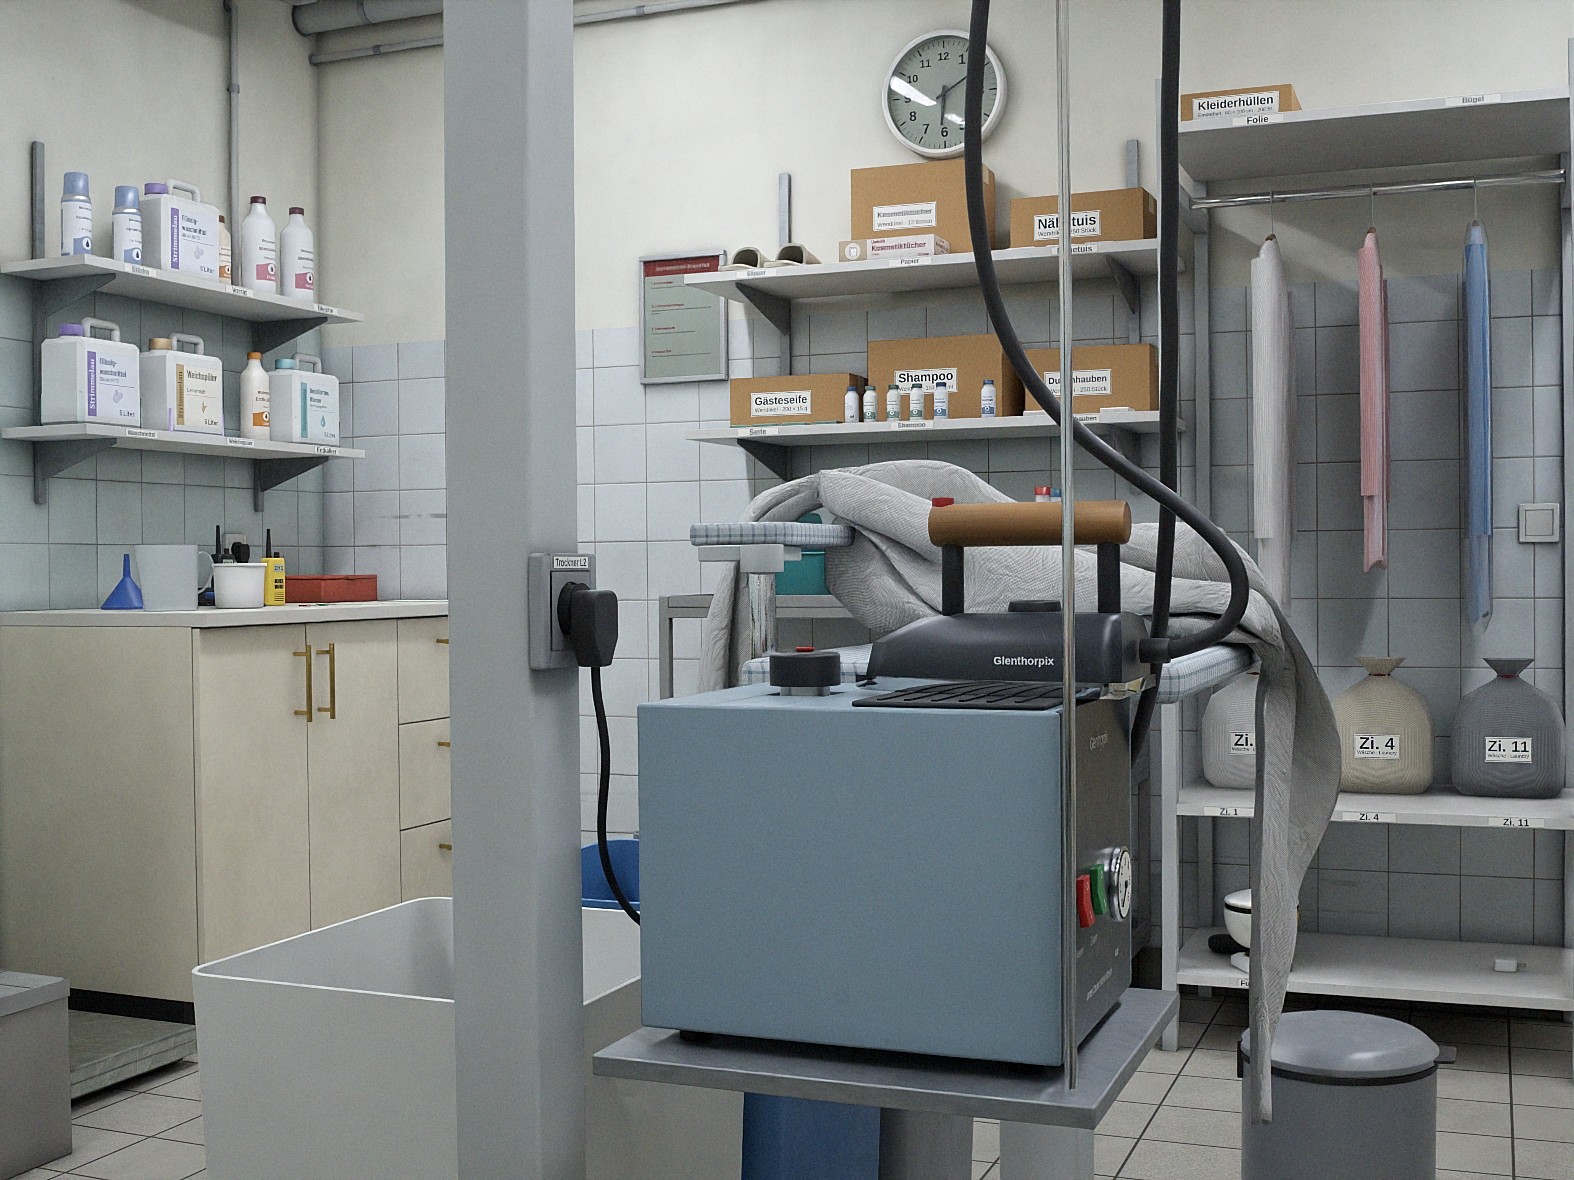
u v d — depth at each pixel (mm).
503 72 1222
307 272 4501
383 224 4762
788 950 1185
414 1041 1472
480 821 1239
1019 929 1124
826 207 4280
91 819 3650
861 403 4145
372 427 4785
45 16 3905
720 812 1202
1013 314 4109
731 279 4008
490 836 1236
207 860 3555
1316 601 3863
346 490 4820
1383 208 3795
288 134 4718
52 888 3695
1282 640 1687
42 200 3877
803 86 4297
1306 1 3847
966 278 4011
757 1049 1212
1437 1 3744
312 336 4809
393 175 4747
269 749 3741
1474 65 3718
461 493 1240
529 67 1218
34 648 3702
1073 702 1092
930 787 1145
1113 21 4009
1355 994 3367
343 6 4671
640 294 4450
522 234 1218
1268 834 1711
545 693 1237
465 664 1241
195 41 4371
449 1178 1466
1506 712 3499
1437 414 3761
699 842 1208
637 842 2323
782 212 4308
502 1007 1235
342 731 3981
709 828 1205
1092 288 4038
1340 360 3835
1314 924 3875
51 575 3923
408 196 4730
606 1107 1484
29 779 3714
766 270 3975
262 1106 1536
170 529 4285
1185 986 3972
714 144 4389
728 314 4382
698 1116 1661
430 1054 1467
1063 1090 1108
